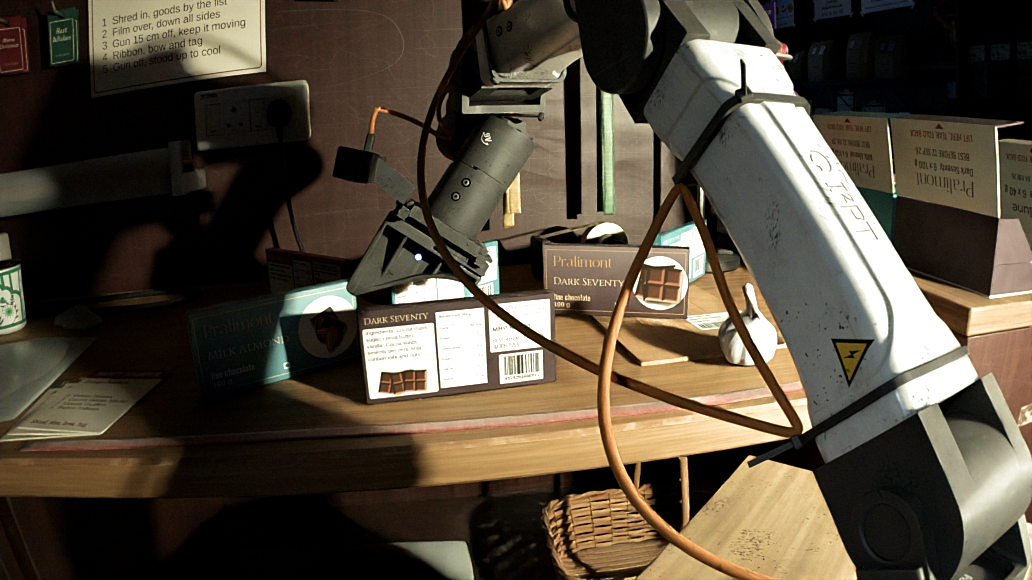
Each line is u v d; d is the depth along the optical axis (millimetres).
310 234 946
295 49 869
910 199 678
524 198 989
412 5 882
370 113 915
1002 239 551
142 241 898
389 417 482
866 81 3189
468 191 556
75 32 761
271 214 927
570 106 963
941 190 620
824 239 241
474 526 997
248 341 526
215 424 466
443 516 1025
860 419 222
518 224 998
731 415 265
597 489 1095
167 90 846
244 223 923
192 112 863
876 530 210
